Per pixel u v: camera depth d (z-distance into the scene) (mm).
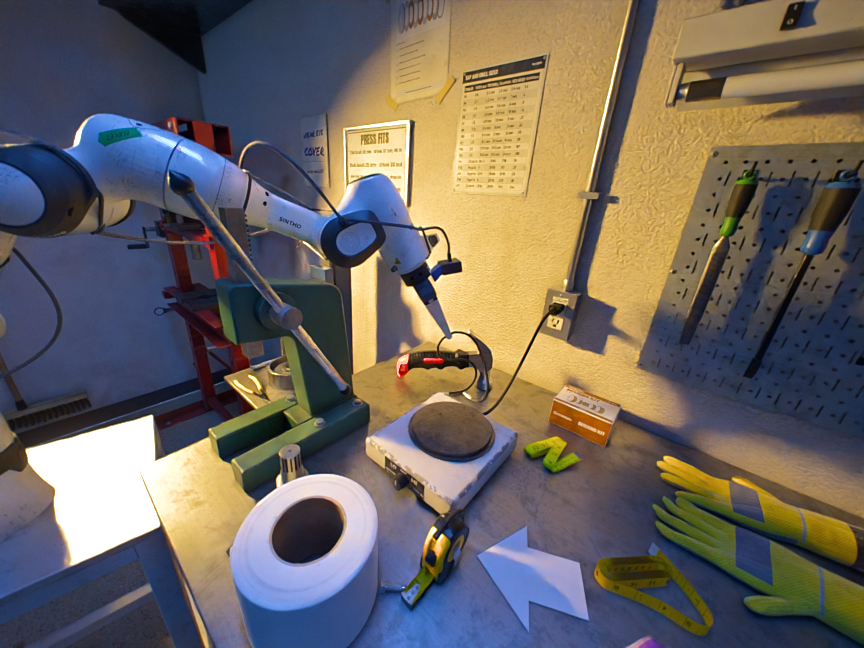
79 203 405
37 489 592
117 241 1744
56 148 387
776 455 606
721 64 455
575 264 737
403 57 917
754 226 540
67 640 865
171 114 1764
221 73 1617
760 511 508
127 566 1213
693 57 441
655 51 580
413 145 970
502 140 792
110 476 670
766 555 444
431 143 927
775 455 607
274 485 534
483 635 366
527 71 720
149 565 590
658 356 675
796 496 579
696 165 581
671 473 602
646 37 583
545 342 849
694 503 542
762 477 617
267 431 632
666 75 578
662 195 622
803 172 493
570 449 656
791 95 452
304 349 575
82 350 1761
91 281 1712
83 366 1782
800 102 490
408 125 949
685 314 628
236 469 512
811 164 486
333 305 596
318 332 588
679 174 599
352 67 1051
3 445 543
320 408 643
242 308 474
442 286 1029
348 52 1046
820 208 465
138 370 1976
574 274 748
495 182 830
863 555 447
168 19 1504
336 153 1203
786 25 378
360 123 1088
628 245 678
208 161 461
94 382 1836
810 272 512
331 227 540
